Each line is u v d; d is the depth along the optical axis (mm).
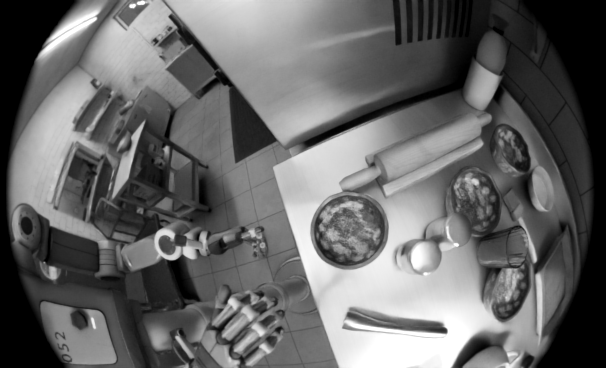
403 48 242
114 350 85
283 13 164
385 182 320
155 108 2286
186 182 1570
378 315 250
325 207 317
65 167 924
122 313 147
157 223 1498
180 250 246
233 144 1836
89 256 158
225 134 1956
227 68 216
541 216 146
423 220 279
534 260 125
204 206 1558
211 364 87
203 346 96
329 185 364
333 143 393
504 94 220
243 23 162
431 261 182
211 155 1917
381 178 325
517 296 125
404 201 303
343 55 247
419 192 298
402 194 309
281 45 210
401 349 207
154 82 2212
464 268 219
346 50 239
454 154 271
